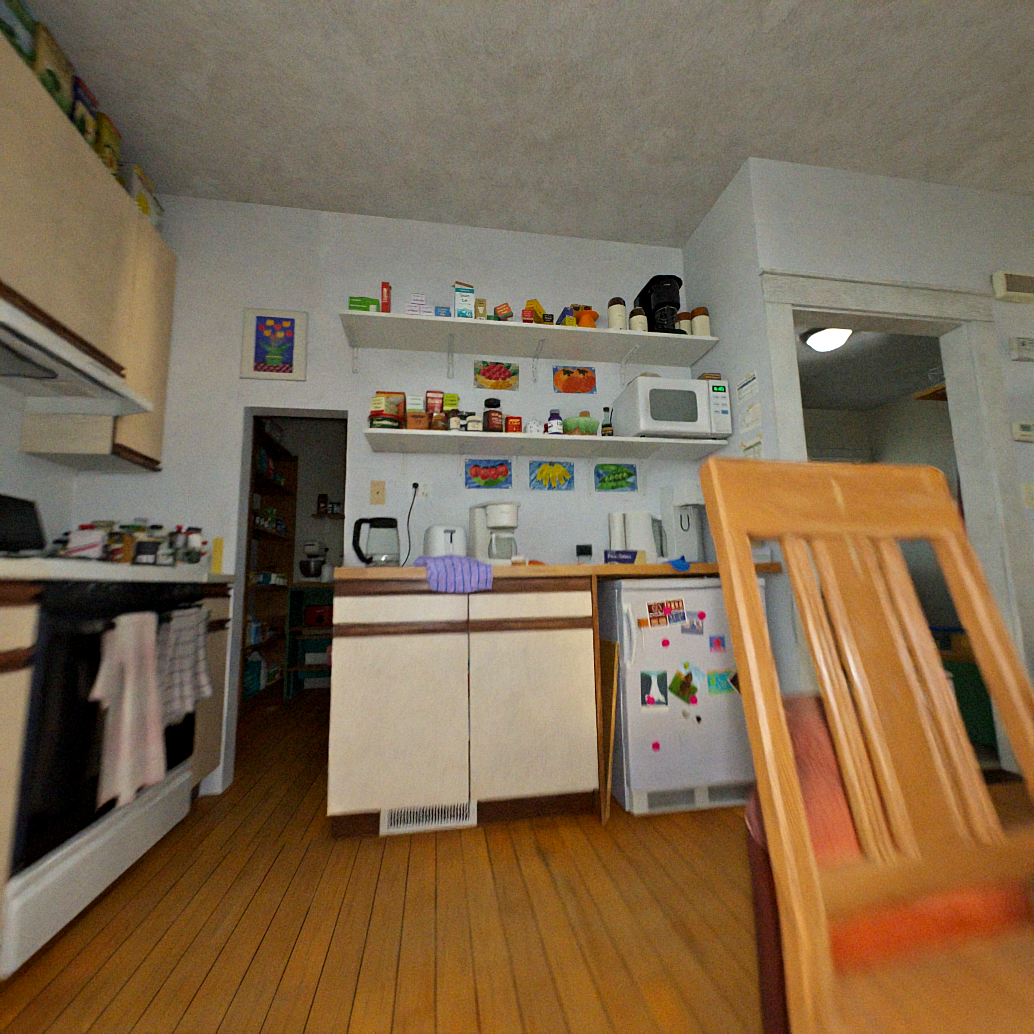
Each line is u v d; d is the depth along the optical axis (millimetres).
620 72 1823
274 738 2777
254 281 2351
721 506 587
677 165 2234
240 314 2319
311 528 4373
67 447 1847
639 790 1728
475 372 2476
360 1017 955
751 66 1811
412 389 2411
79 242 1668
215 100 1896
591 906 1271
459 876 1415
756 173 2189
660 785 1742
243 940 1173
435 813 1735
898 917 590
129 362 1941
